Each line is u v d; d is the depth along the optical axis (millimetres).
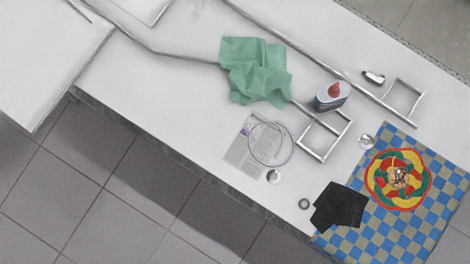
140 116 3052
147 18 3097
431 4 3949
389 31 3765
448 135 3042
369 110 3055
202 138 3041
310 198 3011
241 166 3026
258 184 3018
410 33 3929
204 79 3071
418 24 3935
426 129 3045
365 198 2994
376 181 3006
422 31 3930
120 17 3103
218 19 3101
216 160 3030
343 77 3029
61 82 3064
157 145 3608
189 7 3108
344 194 3001
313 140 3040
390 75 3073
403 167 2988
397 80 3055
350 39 3091
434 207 3004
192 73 3074
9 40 3088
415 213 3002
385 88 3066
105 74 3074
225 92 3064
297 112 3054
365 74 3052
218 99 3060
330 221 2994
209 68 3076
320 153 3033
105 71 3075
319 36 3093
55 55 3080
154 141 3611
